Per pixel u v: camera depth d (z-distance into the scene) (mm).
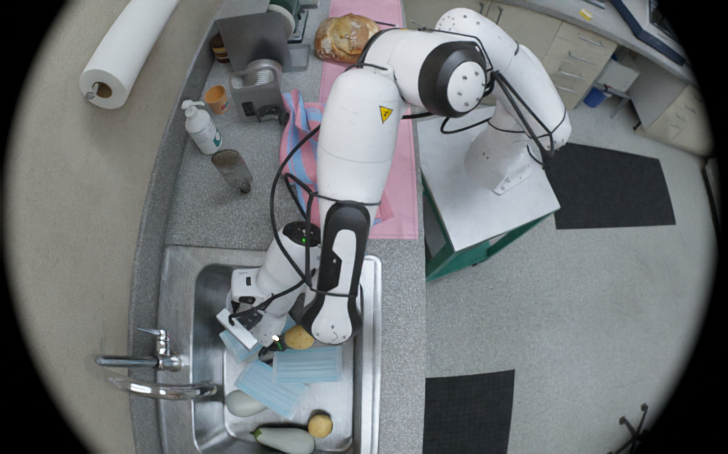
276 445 634
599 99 1902
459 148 946
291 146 767
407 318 656
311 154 749
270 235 712
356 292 492
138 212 609
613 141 1933
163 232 695
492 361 1442
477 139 875
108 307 477
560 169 1810
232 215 727
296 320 812
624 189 1779
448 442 1287
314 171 708
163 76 654
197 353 639
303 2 1001
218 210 731
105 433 356
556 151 1856
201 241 704
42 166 302
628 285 1553
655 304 1493
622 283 1560
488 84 493
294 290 590
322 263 469
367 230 456
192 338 628
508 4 1162
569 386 1363
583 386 1354
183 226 715
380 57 442
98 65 323
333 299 489
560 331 1481
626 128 1994
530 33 1296
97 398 373
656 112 1629
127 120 538
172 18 627
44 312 290
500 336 1486
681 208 1756
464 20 415
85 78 330
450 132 727
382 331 646
